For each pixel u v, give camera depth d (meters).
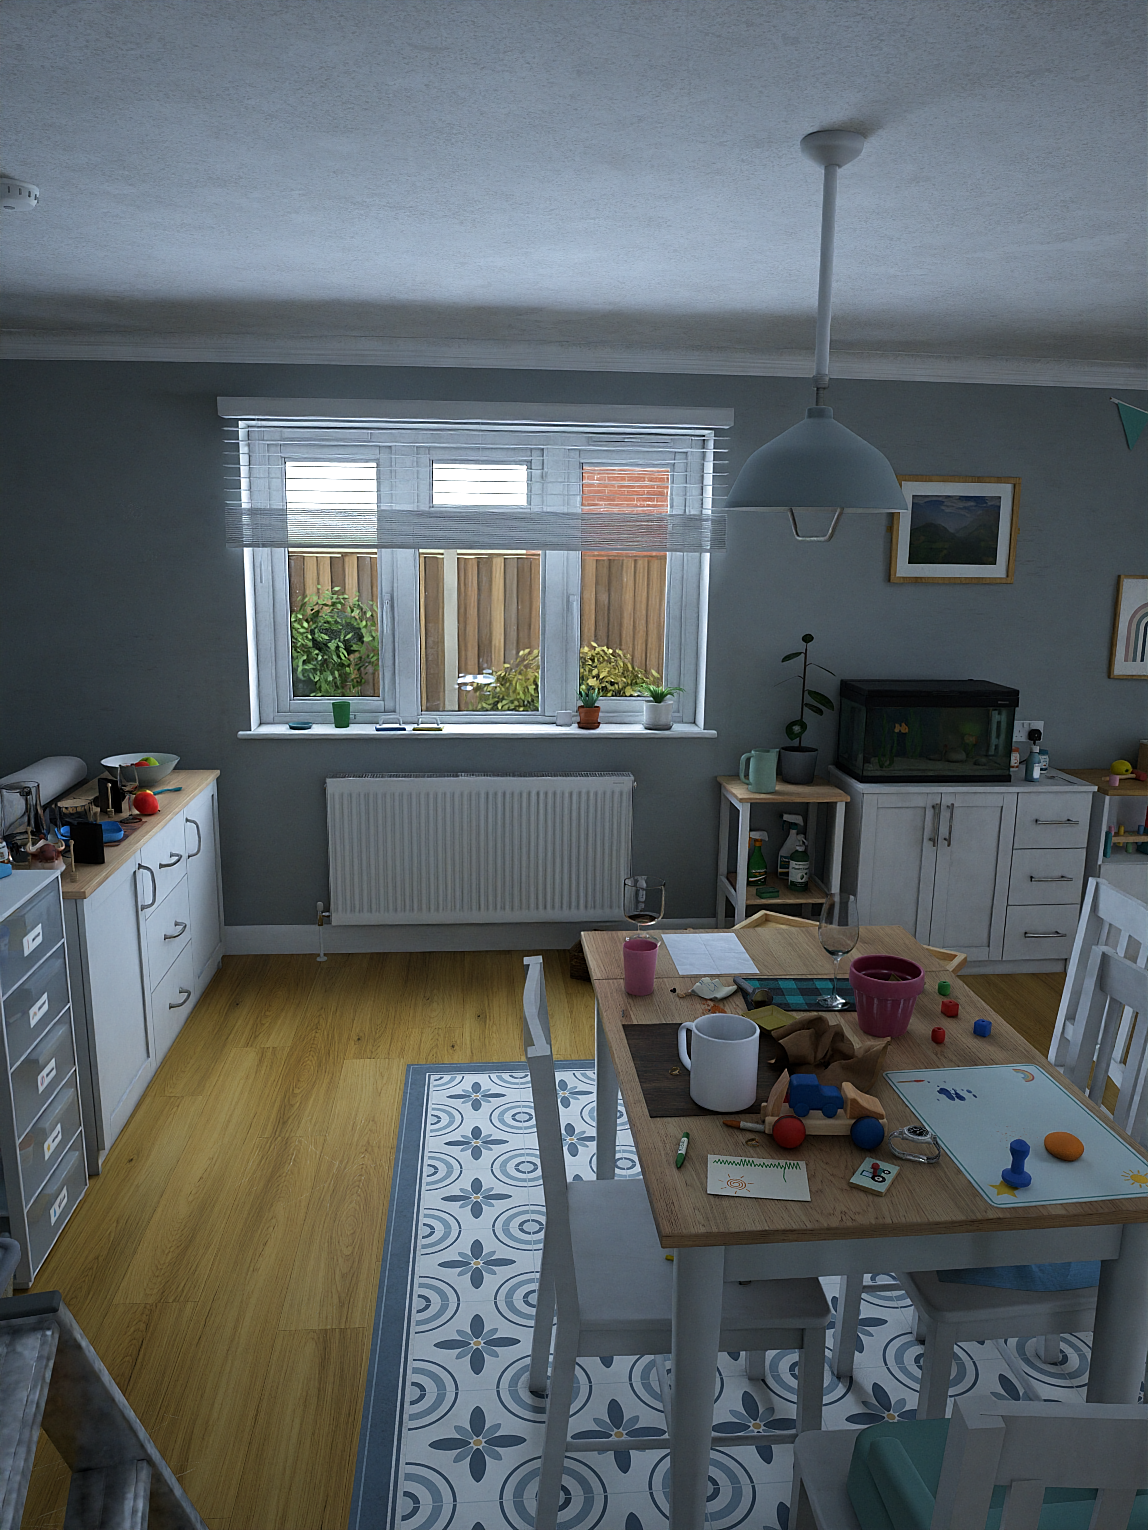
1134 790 4.262
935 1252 1.599
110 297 3.370
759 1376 2.237
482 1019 3.934
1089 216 2.400
